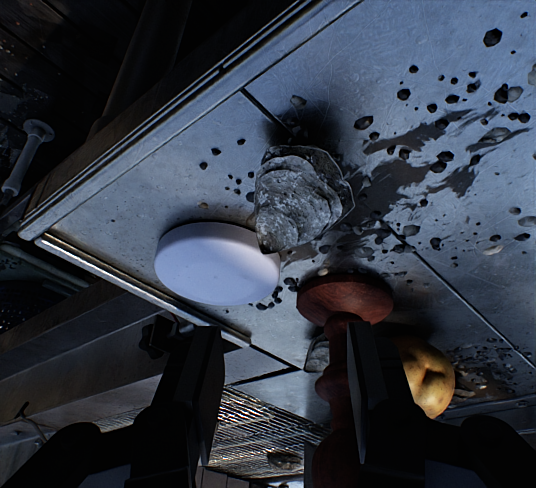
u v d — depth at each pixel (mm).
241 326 448
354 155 270
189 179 292
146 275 384
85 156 310
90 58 1286
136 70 412
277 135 261
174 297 410
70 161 328
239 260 324
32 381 943
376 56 220
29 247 2026
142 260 367
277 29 207
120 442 117
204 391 131
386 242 333
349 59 222
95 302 905
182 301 415
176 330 639
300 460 868
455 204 298
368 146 263
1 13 1197
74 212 324
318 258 353
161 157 278
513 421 574
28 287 1668
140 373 709
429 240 329
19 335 1084
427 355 409
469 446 105
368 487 91
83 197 296
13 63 1310
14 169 1376
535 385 529
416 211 305
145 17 461
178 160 280
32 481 102
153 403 129
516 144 258
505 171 274
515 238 322
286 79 232
